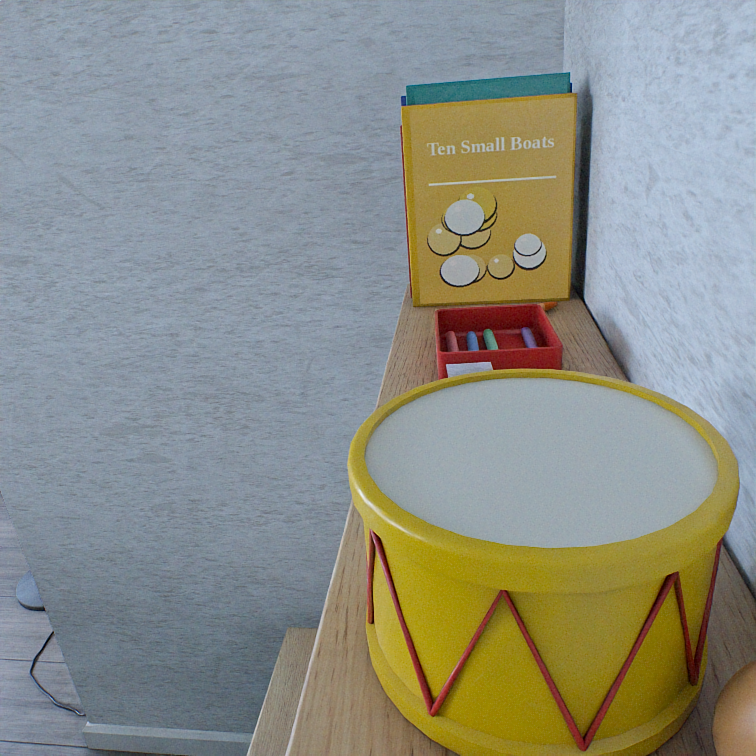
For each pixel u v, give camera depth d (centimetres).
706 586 23.2
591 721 22.5
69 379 111.2
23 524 126.1
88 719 148.6
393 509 22.3
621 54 53.6
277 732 99.7
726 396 34.2
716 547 23.6
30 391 113.1
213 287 101.3
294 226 95.9
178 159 93.7
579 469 24.2
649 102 46.3
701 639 24.6
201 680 138.5
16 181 97.8
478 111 66.7
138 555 125.9
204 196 95.5
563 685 21.7
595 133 65.1
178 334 105.3
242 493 116.9
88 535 125.3
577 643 21.0
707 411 37.0
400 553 22.8
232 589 126.7
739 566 32.9
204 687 139.3
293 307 101.1
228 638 132.3
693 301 38.7
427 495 23.5
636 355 52.1
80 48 88.9
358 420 108.0
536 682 21.8
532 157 67.9
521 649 21.4
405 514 22.0
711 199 35.4
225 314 102.9
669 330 43.5
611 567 19.2
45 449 117.9
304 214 95.0
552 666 21.4
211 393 109.1
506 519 21.8
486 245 72.2
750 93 30.1
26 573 210.2
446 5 81.9
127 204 97.3
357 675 28.2
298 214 95.1
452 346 59.8
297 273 98.8
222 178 94.2
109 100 91.4
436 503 23.0
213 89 89.2
